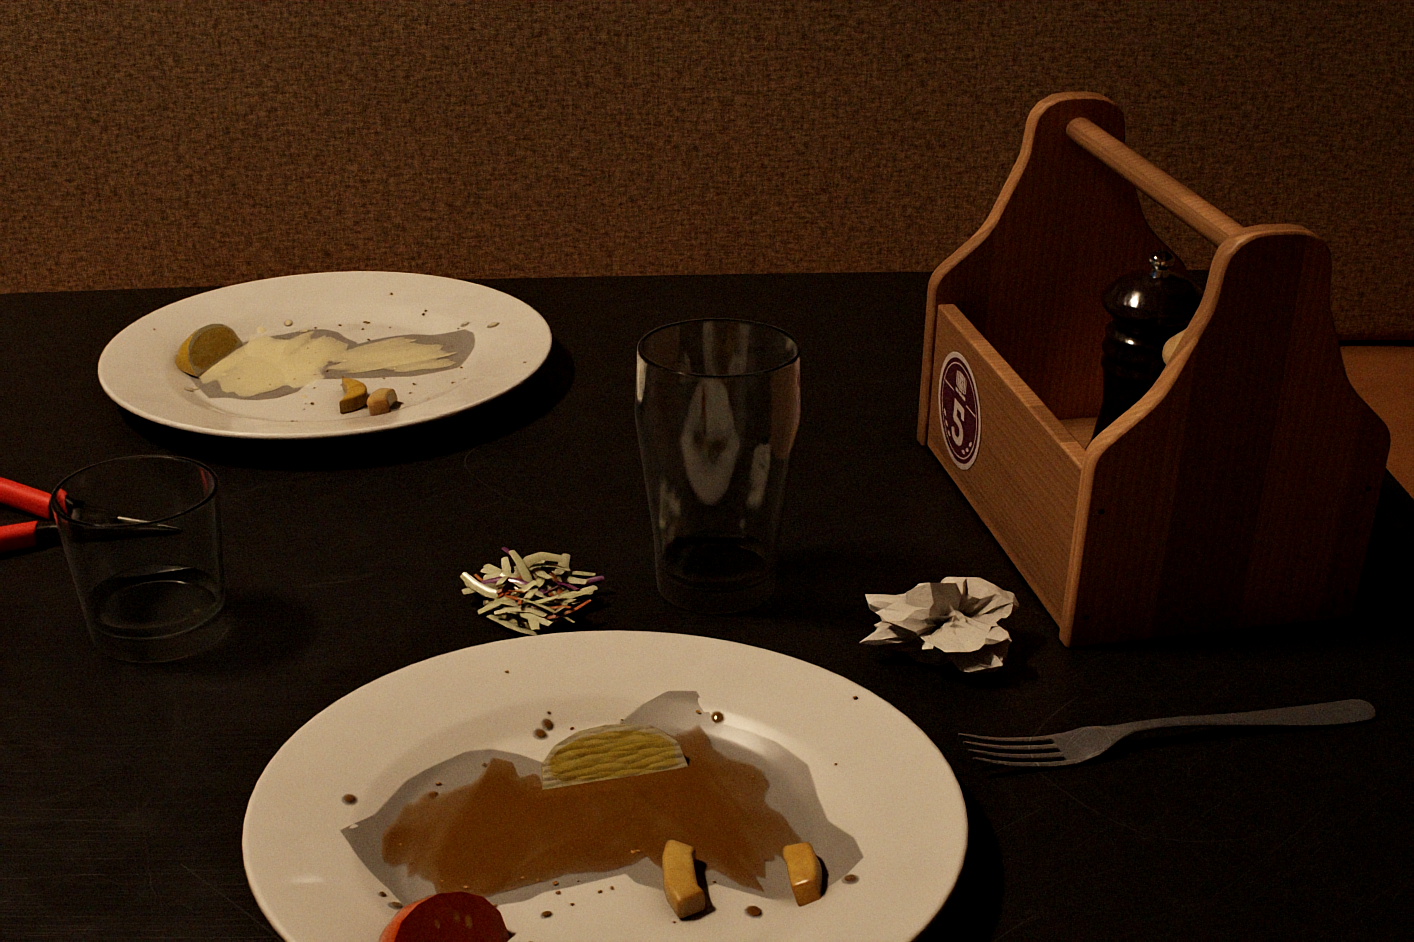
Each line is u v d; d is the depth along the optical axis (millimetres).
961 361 1018
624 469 1069
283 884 692
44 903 709
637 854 737
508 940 689
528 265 1866
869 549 986
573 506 1027
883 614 871
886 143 1823
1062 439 890
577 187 1824
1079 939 703
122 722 827
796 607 931
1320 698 857
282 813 733
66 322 1271
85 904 710
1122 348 966
